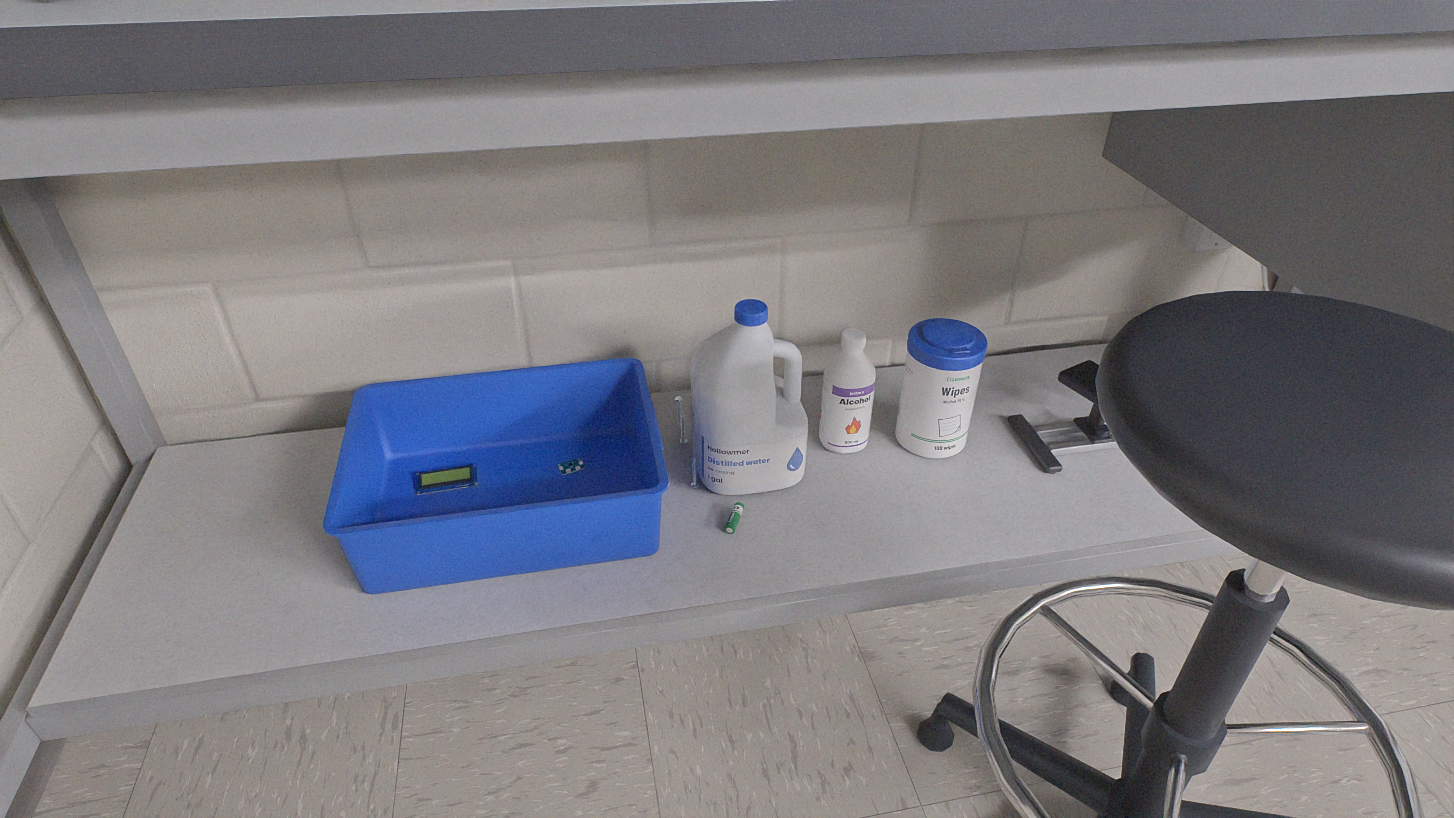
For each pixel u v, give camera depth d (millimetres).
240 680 981
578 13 425
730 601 1071
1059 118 1338
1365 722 866
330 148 474
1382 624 1281
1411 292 867
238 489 1224
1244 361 660
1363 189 906
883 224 1382
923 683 1191
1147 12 483
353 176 1177
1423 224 848
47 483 1144
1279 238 1019
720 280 1382
